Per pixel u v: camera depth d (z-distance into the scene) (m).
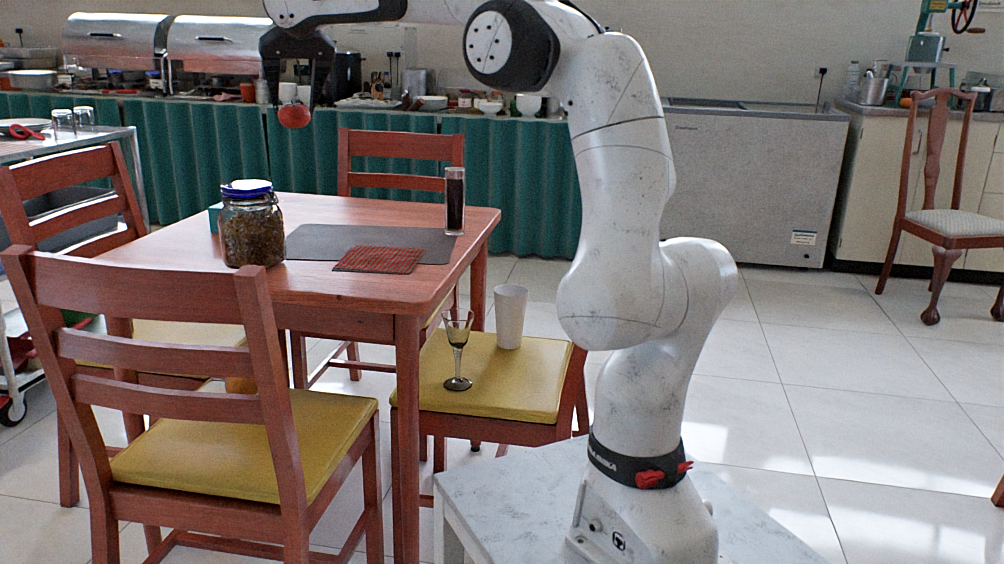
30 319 1.132
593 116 0.812
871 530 1.930
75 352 1.152
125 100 4.173
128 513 1.321
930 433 2.404
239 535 1.291
